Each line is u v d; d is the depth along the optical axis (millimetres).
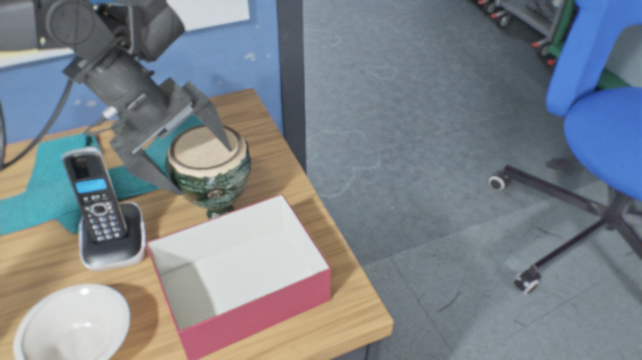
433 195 2121
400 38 3033
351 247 1926
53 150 906
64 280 737
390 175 2204
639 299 1773
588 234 1809
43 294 720
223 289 724
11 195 856
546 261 1733
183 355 657
